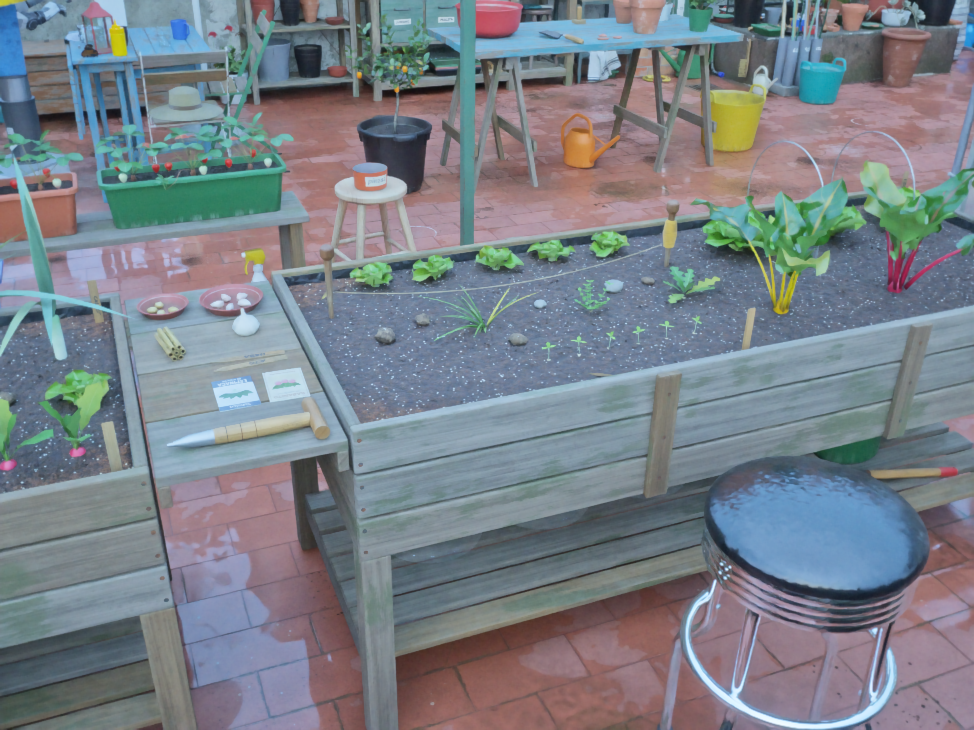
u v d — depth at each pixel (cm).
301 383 187.0
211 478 292.6
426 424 174.4
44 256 185.4
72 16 653.3
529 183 541.6
